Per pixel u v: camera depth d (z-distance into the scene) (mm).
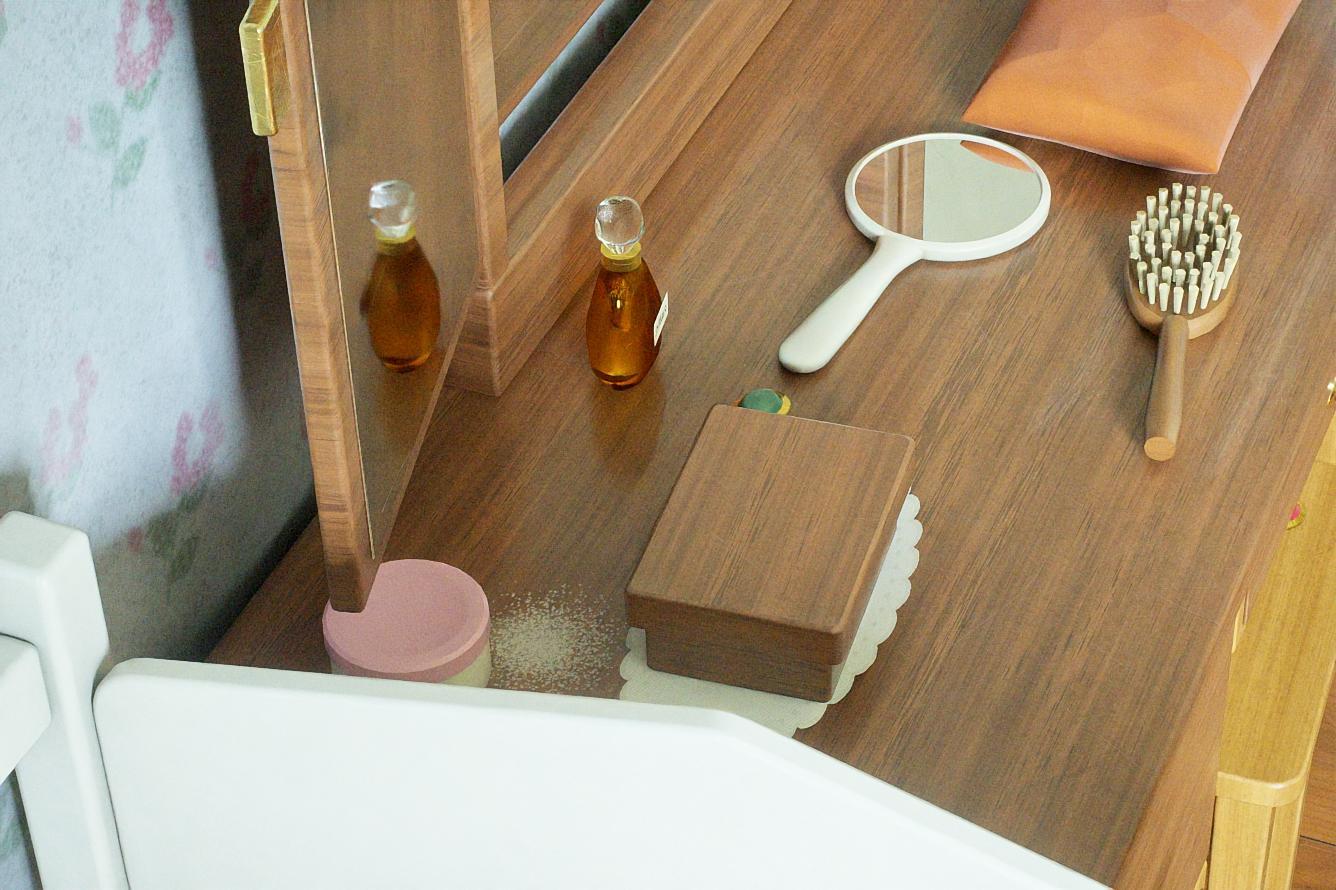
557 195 1654
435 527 1559
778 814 1159
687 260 1724
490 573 1531
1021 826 1391
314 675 1240
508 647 1490
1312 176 1767
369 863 1281
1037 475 1575
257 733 1258
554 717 1180
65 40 1288
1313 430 1617
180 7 1369
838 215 1752
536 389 1641
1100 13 1807
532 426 1617
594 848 1216
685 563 1447
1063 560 1526
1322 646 1905
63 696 1280
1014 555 1529
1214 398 1618
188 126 1400
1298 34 1880
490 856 1245
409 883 1278
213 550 1521
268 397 1538
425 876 1271
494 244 1578
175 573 1490
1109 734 1433
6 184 1272
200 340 1458
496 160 1555
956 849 1133
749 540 1458
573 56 1799
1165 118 1756
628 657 1480
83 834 1334
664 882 1211
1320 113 1815
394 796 1247
